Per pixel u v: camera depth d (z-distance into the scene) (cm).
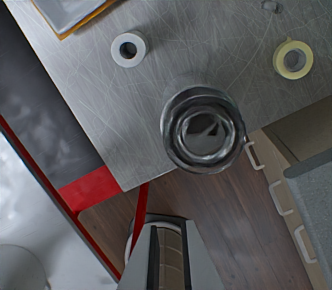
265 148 88.0
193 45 48.6
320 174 52.1
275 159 77.2
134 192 155.5
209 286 8.9
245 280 176.0
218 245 167.0
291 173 53.8
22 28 47.6
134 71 50.1
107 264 73.6
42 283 71.0
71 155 121.4
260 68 49.8
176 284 126.2
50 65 49.7
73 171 123.8
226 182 153.4
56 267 71.5
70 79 50.5
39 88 112.0
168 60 49.4
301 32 47.7
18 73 110.0
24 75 110.2
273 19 47.1
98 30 47.8
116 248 167.9
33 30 47.7
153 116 52.7
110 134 53.9
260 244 166.9
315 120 68.3
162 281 124.9
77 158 121.8
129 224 161.3
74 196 139.4
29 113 115.3
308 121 69.5
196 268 9.6
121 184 57.3
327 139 59.9
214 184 153.8
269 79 50.4
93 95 51.5
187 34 48.0
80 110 52.4
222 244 166.8
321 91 51.0
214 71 50.0
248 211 159.4
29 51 107.2
